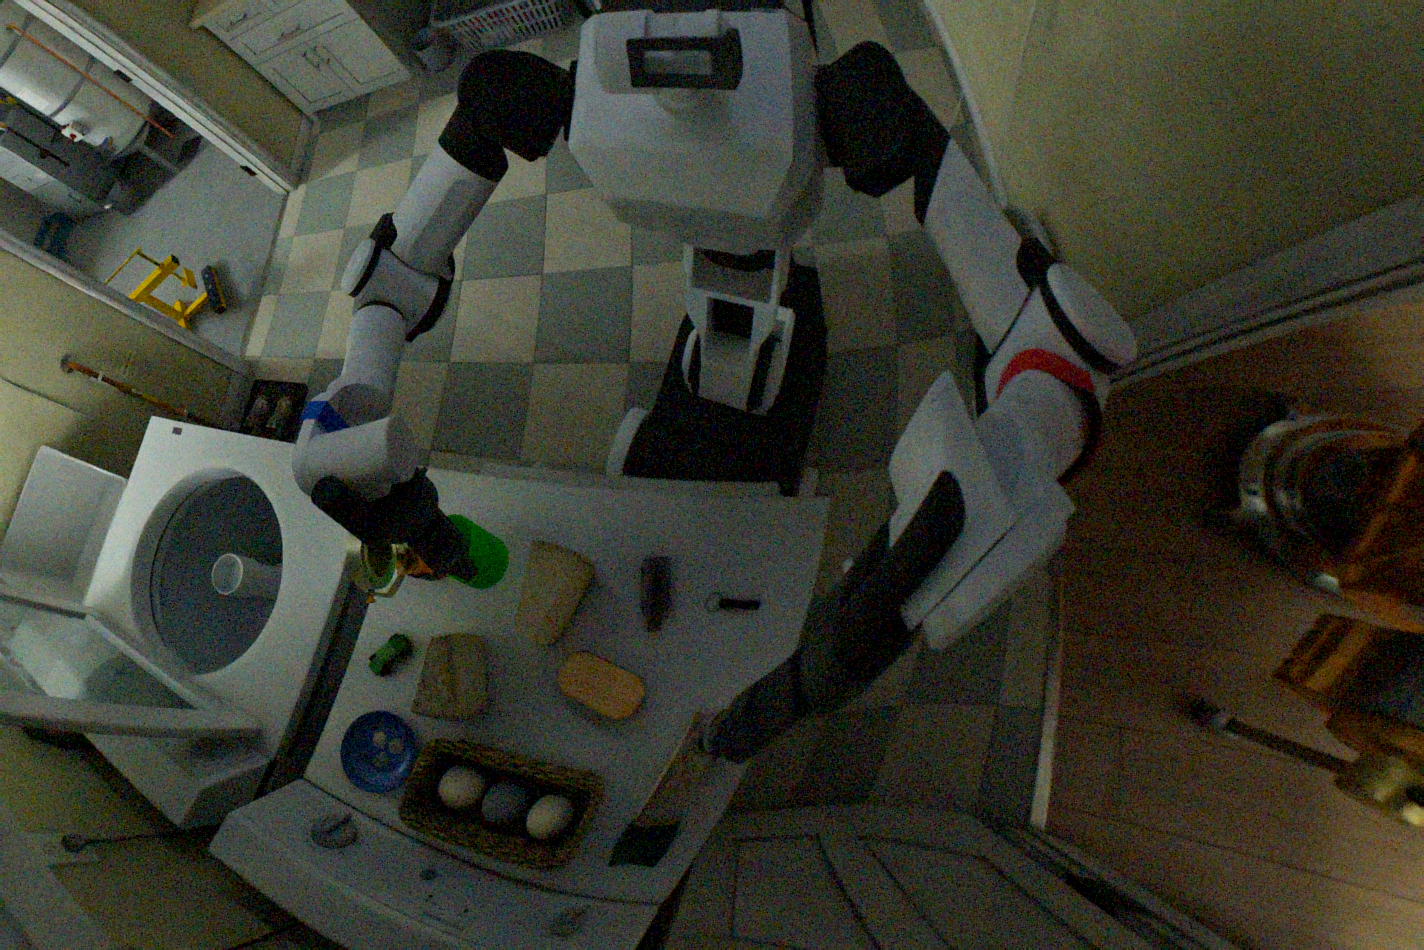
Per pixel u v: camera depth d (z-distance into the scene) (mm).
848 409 631
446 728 601
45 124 4256
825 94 220
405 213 667
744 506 418
